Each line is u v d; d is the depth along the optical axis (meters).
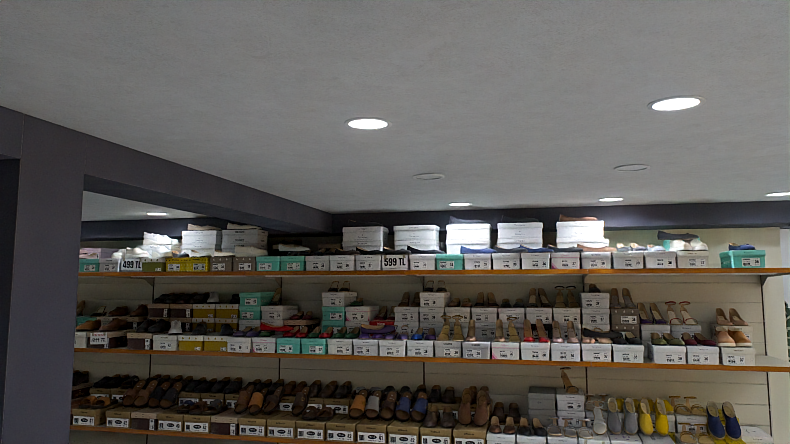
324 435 4.291
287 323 4.789
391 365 4.879
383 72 1.619
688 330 4.114
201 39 1.401
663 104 1.898
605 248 4.029
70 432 5.496
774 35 1.381
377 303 4.960
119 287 5.536
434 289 4.863
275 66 1.574
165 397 4.790
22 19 1.295
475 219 4.533
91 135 2.292
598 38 1.397
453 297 4.821
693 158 2.719
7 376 1.913
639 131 2.242
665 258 3.879
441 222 4.590
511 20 1.302
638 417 4.080
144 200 2.955
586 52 1.481
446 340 4.196
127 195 2.791
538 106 1.928
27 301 1.993
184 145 2.460
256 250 4.601
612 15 1.278
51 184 2.102
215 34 1.373
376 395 4.557
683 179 3.258
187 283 5.381
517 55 1.500
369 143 2.428
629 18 1.293
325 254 4.451
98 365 5.501
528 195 3.833
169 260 4.726
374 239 4.499
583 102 1.886
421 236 4.417
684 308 4.373
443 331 4.359
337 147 2.497
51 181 2.102
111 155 2.394
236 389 4.940
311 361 5.038
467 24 1.322
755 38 1.398
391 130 2.224
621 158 2.718
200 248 4.820
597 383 4.506
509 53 1.487
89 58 1.518
